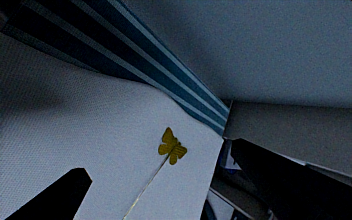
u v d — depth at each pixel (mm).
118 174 124
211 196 1064
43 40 80
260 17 114
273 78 187
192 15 137
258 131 262
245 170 55
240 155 57
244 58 170
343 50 115
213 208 1021
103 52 103
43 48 80
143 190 143
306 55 133
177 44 192
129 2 150
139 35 122
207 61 206
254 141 261
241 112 303
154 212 165
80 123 98
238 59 176
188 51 199
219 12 123
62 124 90
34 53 76
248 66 182
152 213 163
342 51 117
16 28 72
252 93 253
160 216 174
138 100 128
